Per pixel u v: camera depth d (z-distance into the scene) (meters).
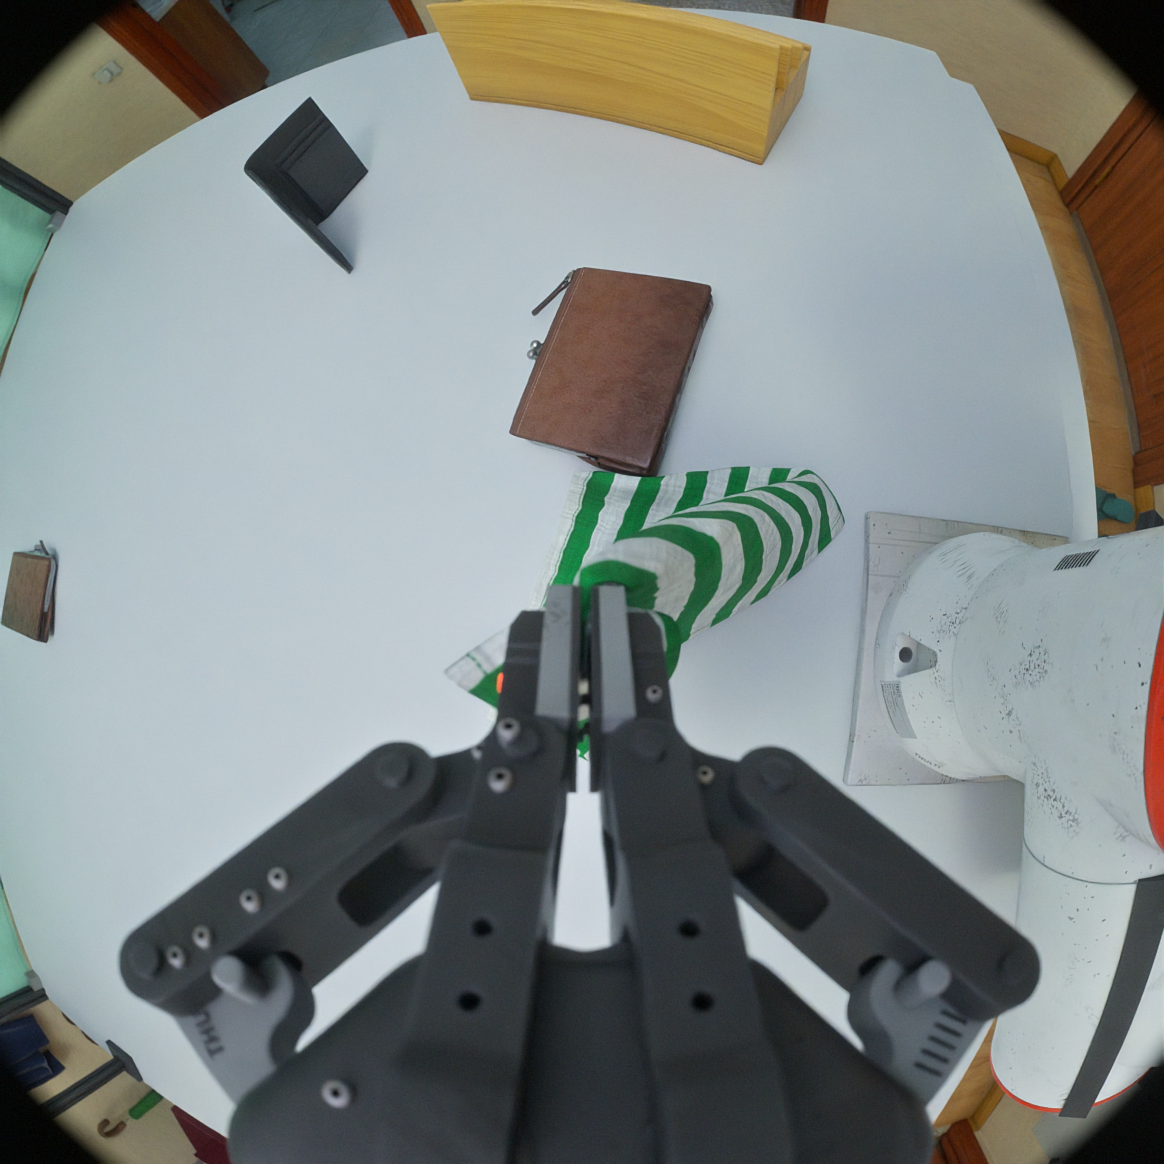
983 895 0.290
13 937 0.458
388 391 0.365
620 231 0.345
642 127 0.343
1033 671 0.161
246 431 0.383
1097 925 0.112
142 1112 0.758
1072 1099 0.089
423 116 0.377
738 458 0.329
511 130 0.363
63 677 0.418
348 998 0.356
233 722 0.376
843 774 0.312
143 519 0.400
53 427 0.440
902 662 0.277
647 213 0.343
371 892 0.078
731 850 0.080
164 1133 0.747
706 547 0.161
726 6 1.271
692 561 0.154
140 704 0.394
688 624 0.271
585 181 0.351
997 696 0.187
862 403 0.318
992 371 0.303
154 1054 0.403
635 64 0.273
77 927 0.422
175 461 0.396
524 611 0.114
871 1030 0.052
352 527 0.364
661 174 0.343
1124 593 0.118
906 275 0.314
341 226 0.381
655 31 0.233
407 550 0.357
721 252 0.334
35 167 0.982
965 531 0.297
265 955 0.056
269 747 0.370
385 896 0.078
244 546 0.378
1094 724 0.121
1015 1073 0.127
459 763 0.084
